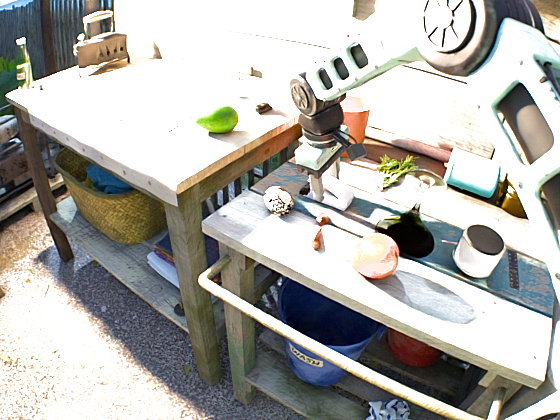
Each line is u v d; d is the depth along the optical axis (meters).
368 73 0.443
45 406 0.973
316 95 0.565
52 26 2.090
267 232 0.681
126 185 1.325
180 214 0.749
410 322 0.526
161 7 1.293
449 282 0.595
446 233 0.704
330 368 0.894
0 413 0.870
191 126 0.842
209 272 0.698
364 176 0.864
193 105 0.942
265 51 1.144
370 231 0.698
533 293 0.570
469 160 0.788
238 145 0.789
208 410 1.090
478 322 0.523
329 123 0.627
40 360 1.126
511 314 0.533
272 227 0.694
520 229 0.725
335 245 0.662
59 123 0.872
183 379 1.176
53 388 1.044
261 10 1.078
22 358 1.109
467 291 0.578
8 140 1.621
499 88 0.253
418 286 0.587
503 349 0.478
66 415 0.970
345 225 0.710
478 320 0.527
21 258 1.547
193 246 0.815
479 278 0.603
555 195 0.231
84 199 1.256
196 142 0.776
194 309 0.926
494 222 0.742
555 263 0.223
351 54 0.459
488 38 0.247
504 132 0.260
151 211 1.283
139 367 1.192
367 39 0.410
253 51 1.168
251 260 0.729
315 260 0.628
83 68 1.209
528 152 0.252
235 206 0.740
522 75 0.230
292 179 0.833
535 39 0.240
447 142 0.958
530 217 0.245
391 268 0.558
